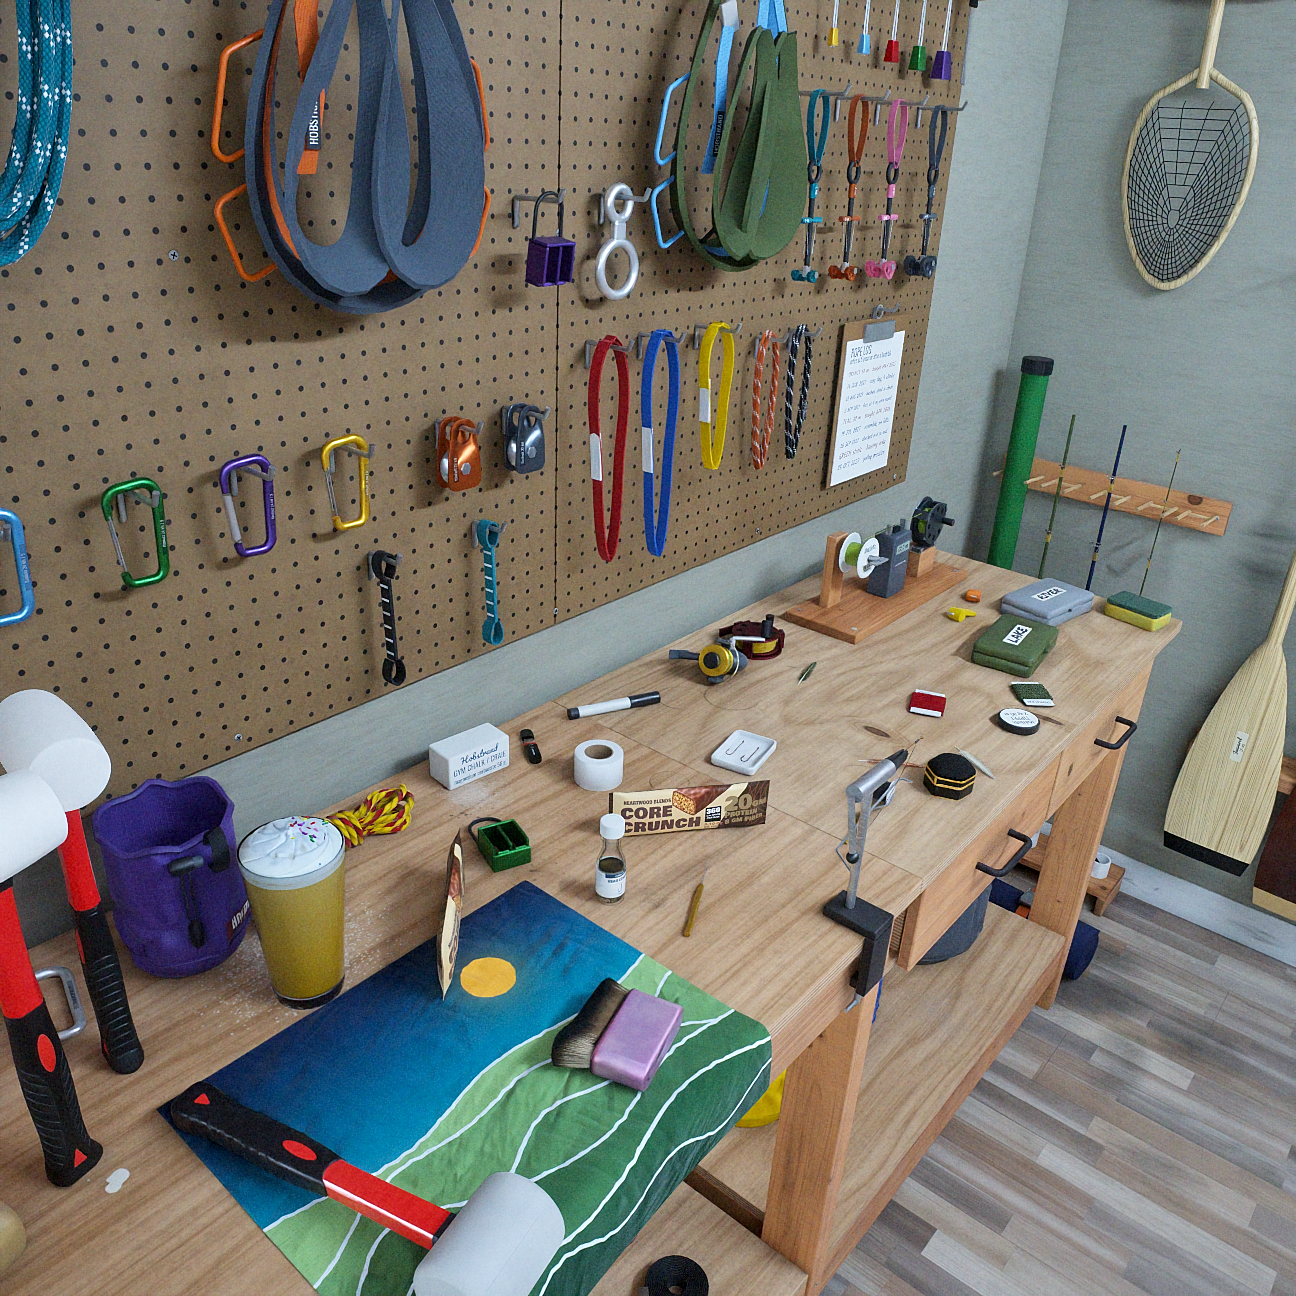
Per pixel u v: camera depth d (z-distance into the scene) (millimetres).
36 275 823
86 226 840
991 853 1396
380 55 872
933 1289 1660
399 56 1002
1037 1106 1997
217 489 1003
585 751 1309
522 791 1292
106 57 810
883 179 1722
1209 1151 1911
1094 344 2265
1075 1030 2177
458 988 989
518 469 1231
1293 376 2036
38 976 963
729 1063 921
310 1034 929
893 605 1815
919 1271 1687
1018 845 1493
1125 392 2254
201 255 919
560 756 1368
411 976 1000
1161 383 2201
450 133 960
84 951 826
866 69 1590
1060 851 2091
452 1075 897
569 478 1374
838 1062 1302
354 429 1100
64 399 870
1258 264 2016
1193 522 2226
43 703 760
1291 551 2134
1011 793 1336
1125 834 2562
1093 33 2076
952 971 2040
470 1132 845
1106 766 1973
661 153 1314
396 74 879
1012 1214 1786
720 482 1638
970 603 1884
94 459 905
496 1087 887
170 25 838
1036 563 2504
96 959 829
